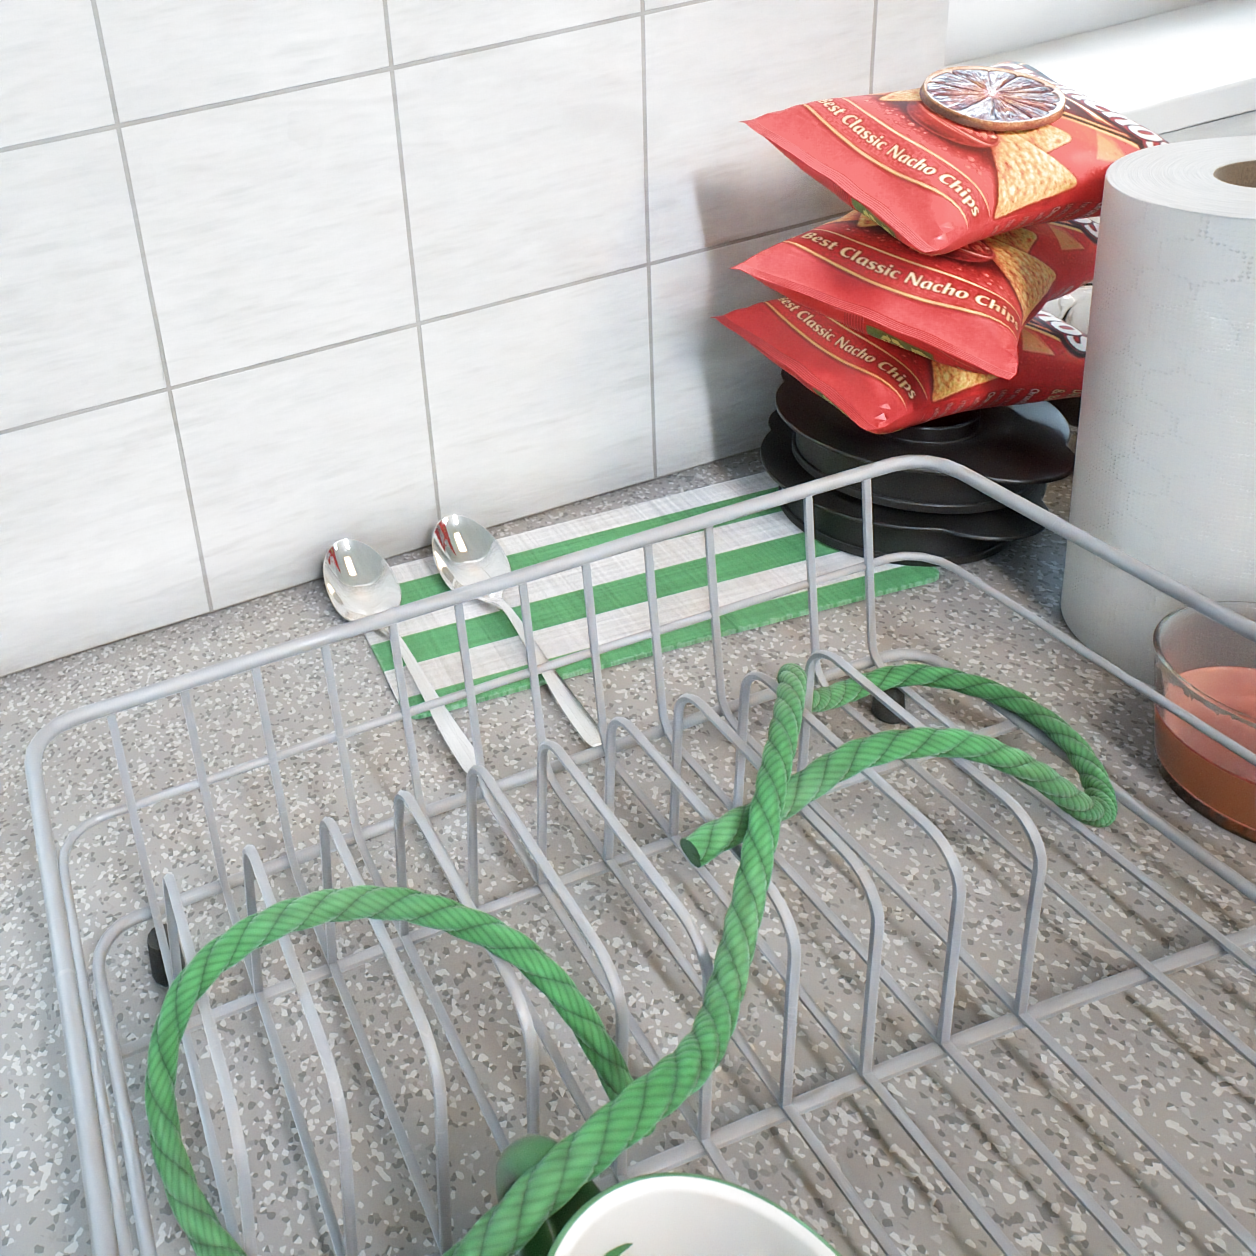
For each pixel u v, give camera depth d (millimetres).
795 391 737
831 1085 421
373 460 732
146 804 502
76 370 660
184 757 627
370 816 574
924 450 664
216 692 668
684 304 760
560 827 554
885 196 593
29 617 700
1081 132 595
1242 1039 444
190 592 725
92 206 633
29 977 524
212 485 706
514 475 765
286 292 680
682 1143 430
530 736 606
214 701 662
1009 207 580
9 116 607
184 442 692
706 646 648
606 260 733
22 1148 461
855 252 633
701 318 767
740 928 380
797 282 644
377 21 645
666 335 763
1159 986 462
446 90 669
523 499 773
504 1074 458
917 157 589
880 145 606
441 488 752
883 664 585
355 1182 433
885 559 577
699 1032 347
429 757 603
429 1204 401
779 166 746
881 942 402
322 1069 469
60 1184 447
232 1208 409
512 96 681
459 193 691
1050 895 497
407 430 732
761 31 713
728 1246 308
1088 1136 421
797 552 706
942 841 409
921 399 642
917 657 590
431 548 763
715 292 763
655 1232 310
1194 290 519
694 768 545
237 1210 430
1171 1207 403
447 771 593
